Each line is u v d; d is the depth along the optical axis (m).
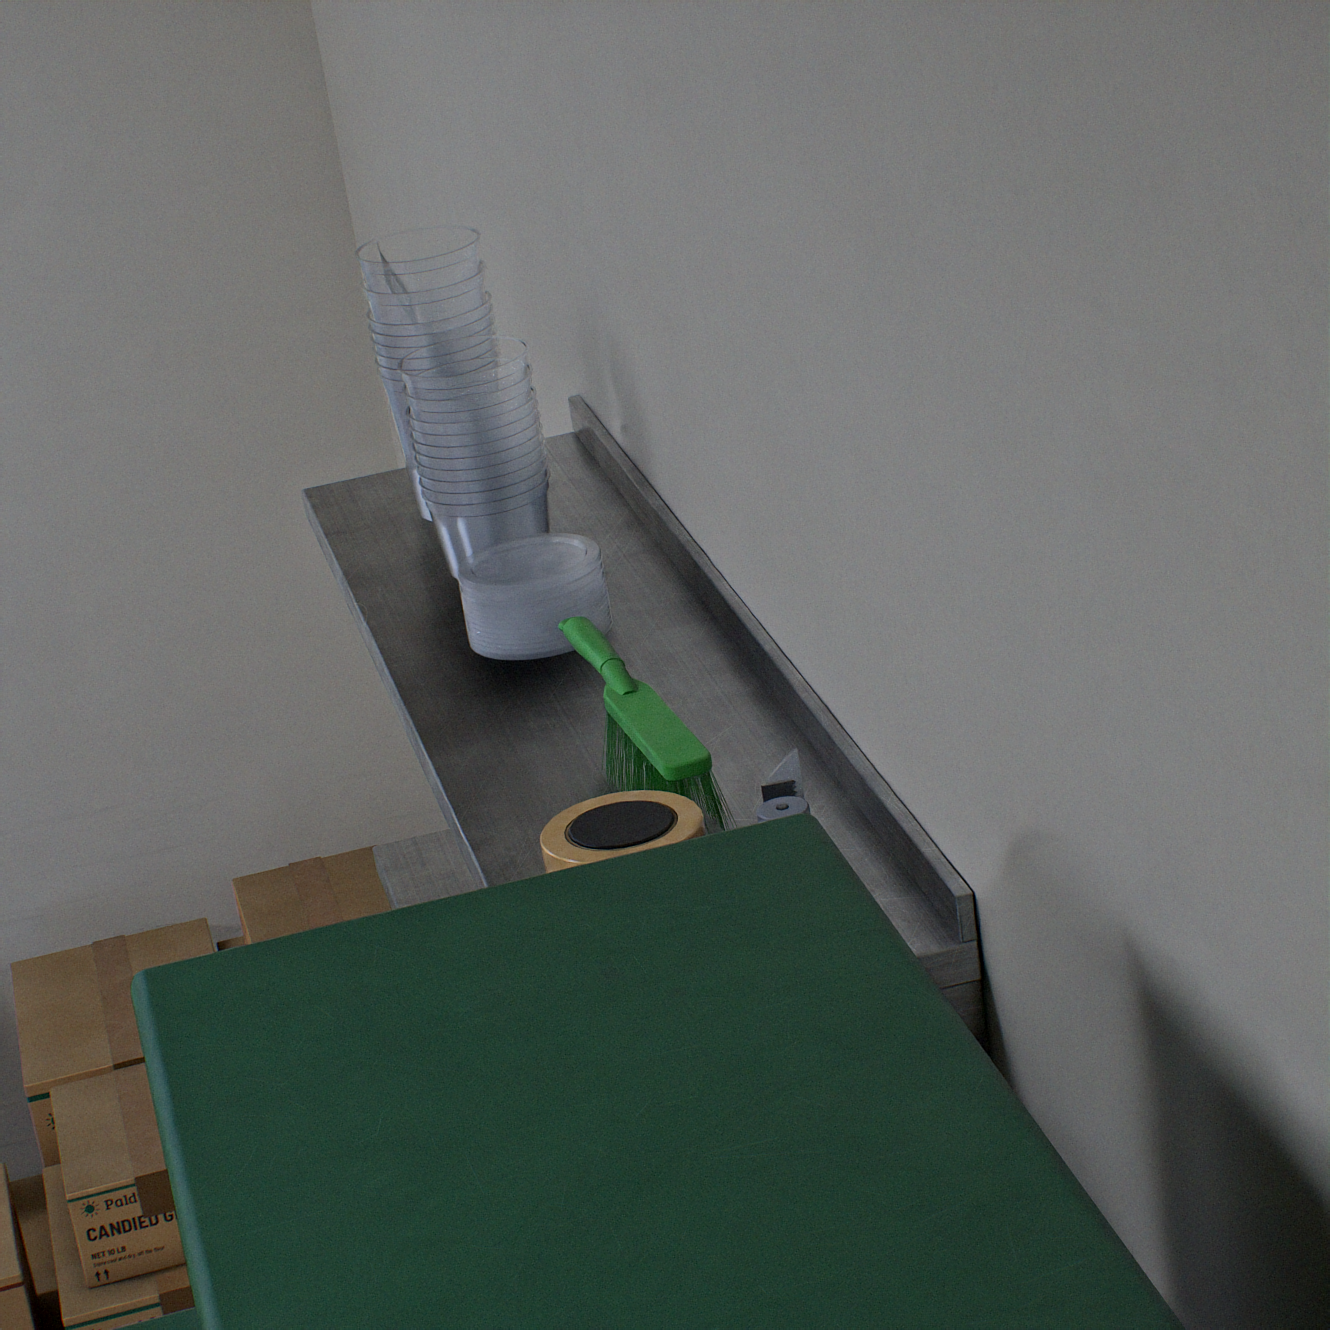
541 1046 1.631
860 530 2.238
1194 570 1.595
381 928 1.777
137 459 4.960
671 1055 1.604
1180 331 1.541
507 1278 1.445
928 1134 1.504
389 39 4.042
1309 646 1.469
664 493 2.919
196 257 4.879
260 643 5.101
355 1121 1.590
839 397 2.213
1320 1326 1.667
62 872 5.151
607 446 3.086
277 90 4.825
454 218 3.837
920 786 2.232
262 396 4.971
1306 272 1.379
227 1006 1.719
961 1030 1.588
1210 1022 1.728
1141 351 1.600
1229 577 1.549
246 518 5.029
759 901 1.742
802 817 1.828
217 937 5.248
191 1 4.756
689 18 2.403
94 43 4.744
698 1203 1.478
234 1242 1.505
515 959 1.721
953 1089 1.537
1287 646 1.496
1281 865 1.568
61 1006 4.801
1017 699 1.950
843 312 2.151
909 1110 1.526
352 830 5.241
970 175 1.811
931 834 2.232
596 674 2.673
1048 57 1.640
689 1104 1.559
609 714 2.476
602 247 2.949
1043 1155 1.474
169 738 5.118
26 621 5.004
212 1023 1.705
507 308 3.589
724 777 2.454
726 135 2.370
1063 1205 1.435
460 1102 1.592
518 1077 1.606
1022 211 1.735
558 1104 1.577
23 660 5.023
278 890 4.873
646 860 1.807
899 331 2.026
